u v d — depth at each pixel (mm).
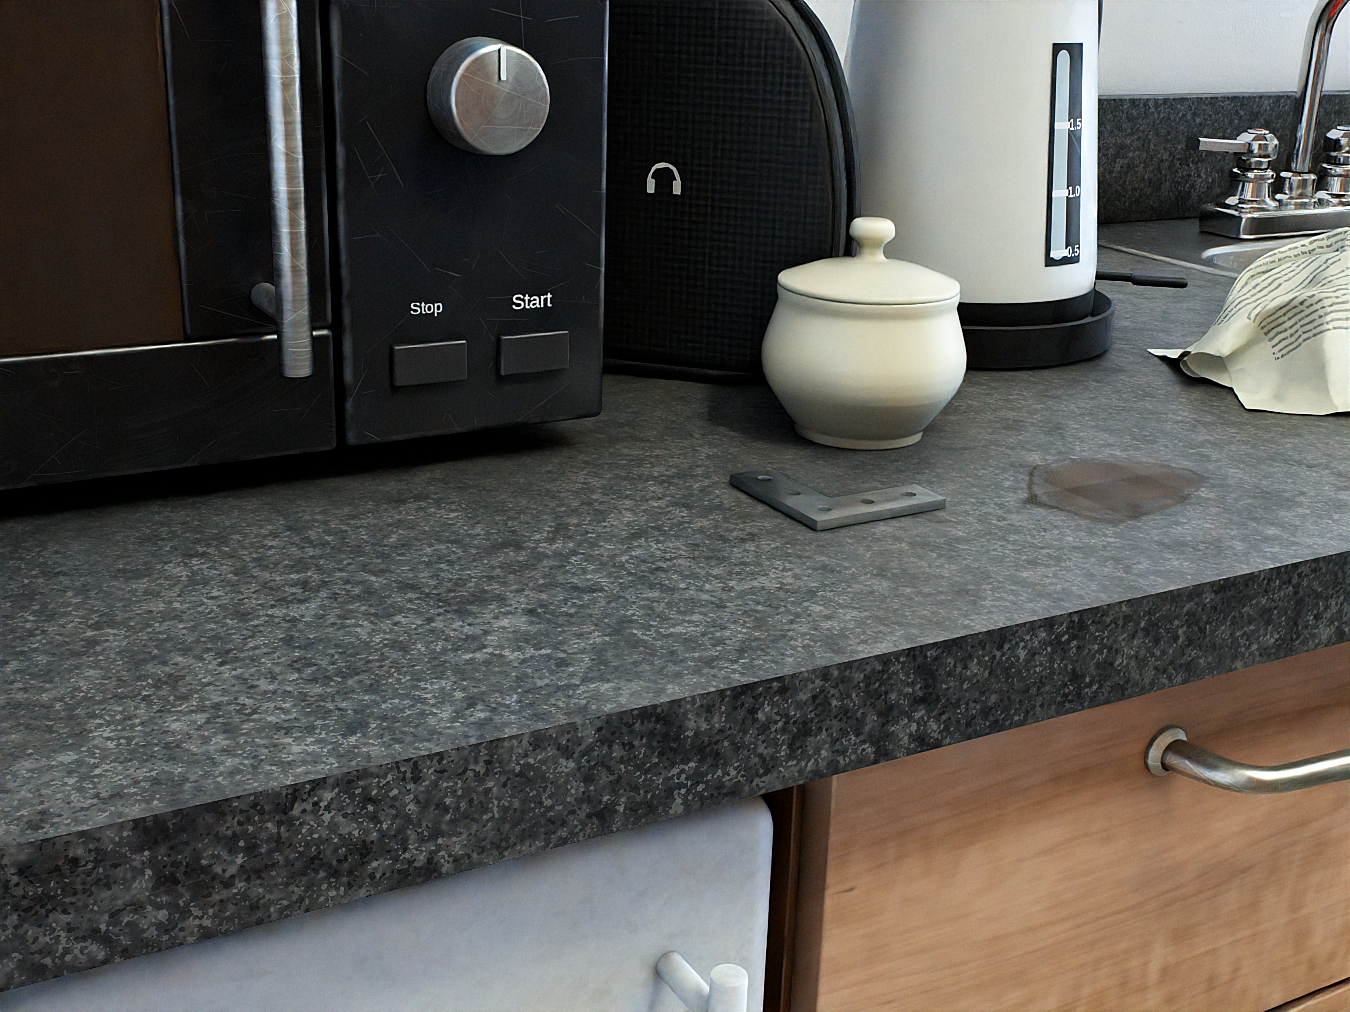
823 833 555
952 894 592
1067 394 781
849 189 745
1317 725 673
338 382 611
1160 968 671
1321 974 735
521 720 436
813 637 495
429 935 481
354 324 599
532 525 581
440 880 487
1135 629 539
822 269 675
